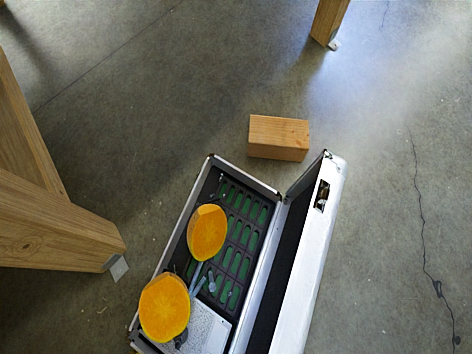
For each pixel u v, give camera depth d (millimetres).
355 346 598
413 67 889
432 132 796
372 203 720
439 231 688
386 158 768
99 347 609
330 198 358
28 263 415
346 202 722
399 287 641
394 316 619
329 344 601
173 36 967
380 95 850
